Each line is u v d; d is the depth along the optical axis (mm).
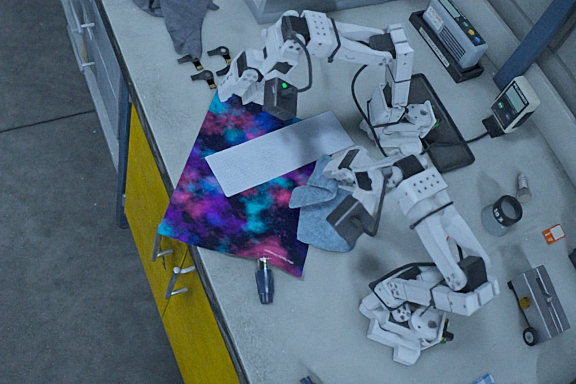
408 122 870
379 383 692
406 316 672
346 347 720
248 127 915
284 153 891
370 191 632
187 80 961
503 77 999
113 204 1798
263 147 893
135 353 1534
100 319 1583
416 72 1020
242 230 808
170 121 911
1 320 1553
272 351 713
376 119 854
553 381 690
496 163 915
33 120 1953
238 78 777
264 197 844
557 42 919
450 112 972
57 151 1892
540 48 904
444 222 574
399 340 706
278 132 913
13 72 2065
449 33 1013
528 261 807
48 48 2143
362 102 966
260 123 921
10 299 1592
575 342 726
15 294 1602
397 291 641
